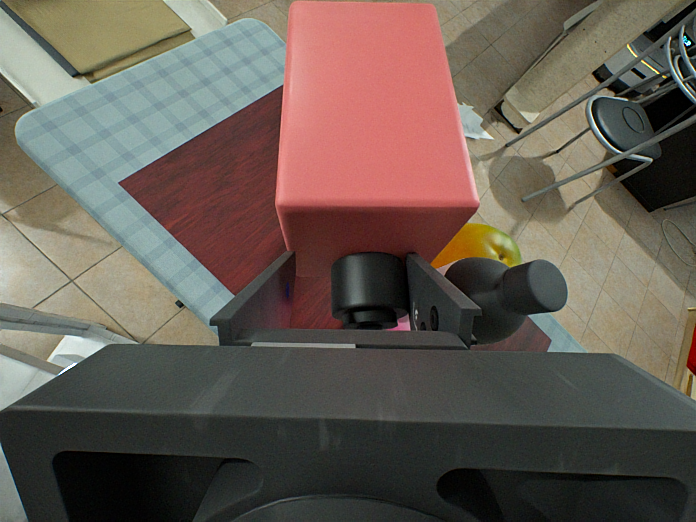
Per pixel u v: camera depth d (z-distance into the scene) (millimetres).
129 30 350
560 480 54
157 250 286
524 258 1644
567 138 2074
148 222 290
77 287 979
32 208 997
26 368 284
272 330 70
